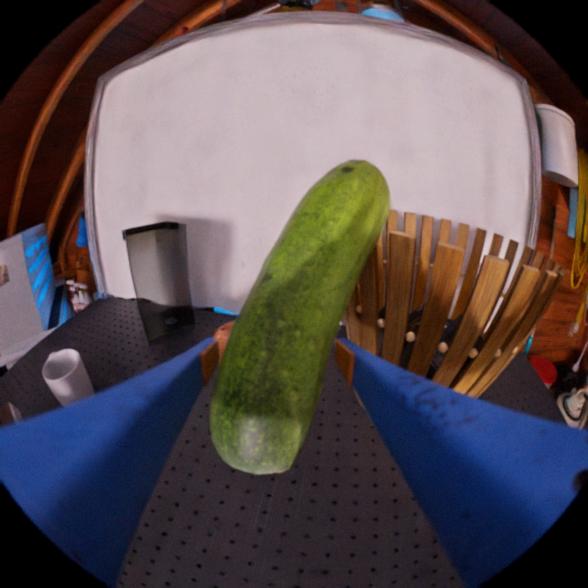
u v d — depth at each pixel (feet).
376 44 1.057
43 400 0.820
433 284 0.583
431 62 1.041
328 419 1.117
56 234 5.141
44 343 1.312
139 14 1.051
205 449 0.906
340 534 0.554
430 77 1.117
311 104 1.381
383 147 1.428
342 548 0.492
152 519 0.508
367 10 1.366
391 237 0.619
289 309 0.279
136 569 0.225
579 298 3.063
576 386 2.352
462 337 0.605
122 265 2.109
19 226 3.048
